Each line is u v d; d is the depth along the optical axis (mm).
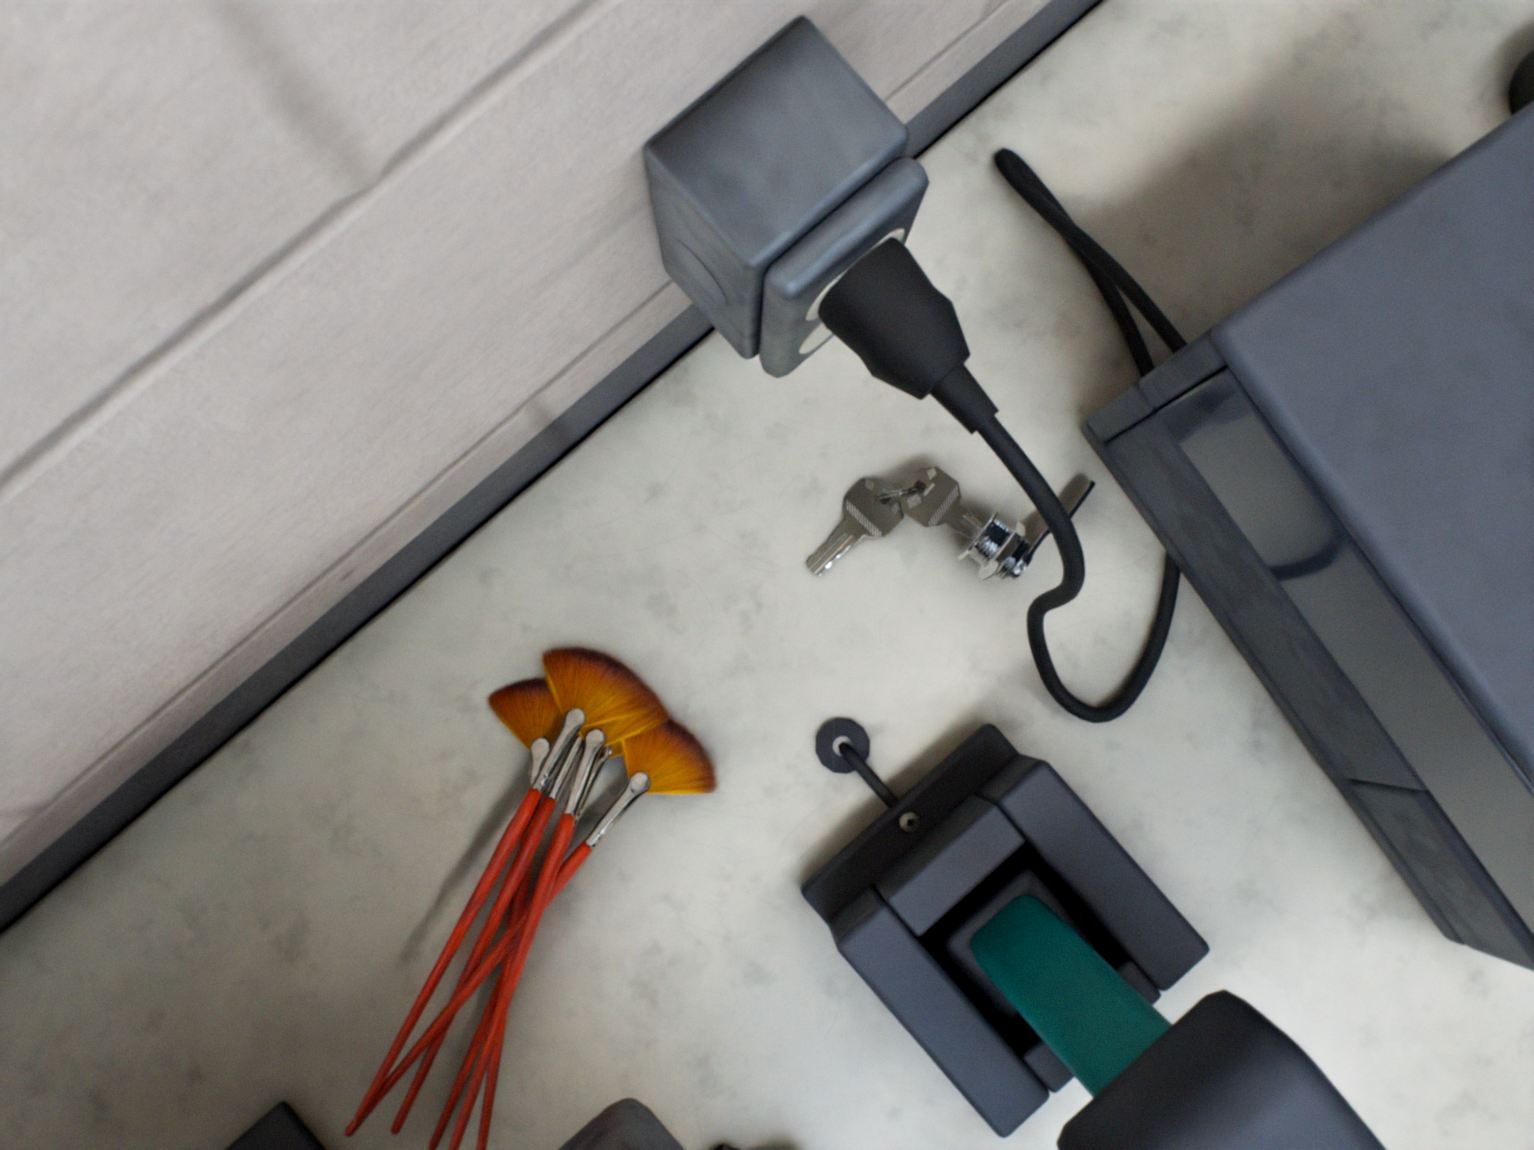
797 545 557
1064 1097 544
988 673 555
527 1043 540
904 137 343
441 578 552
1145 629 558
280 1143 527
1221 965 549
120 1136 533
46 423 247
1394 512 396
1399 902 553
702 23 308
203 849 542
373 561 489
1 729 359
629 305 454
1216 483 477
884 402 562
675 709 551
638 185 365
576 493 556
